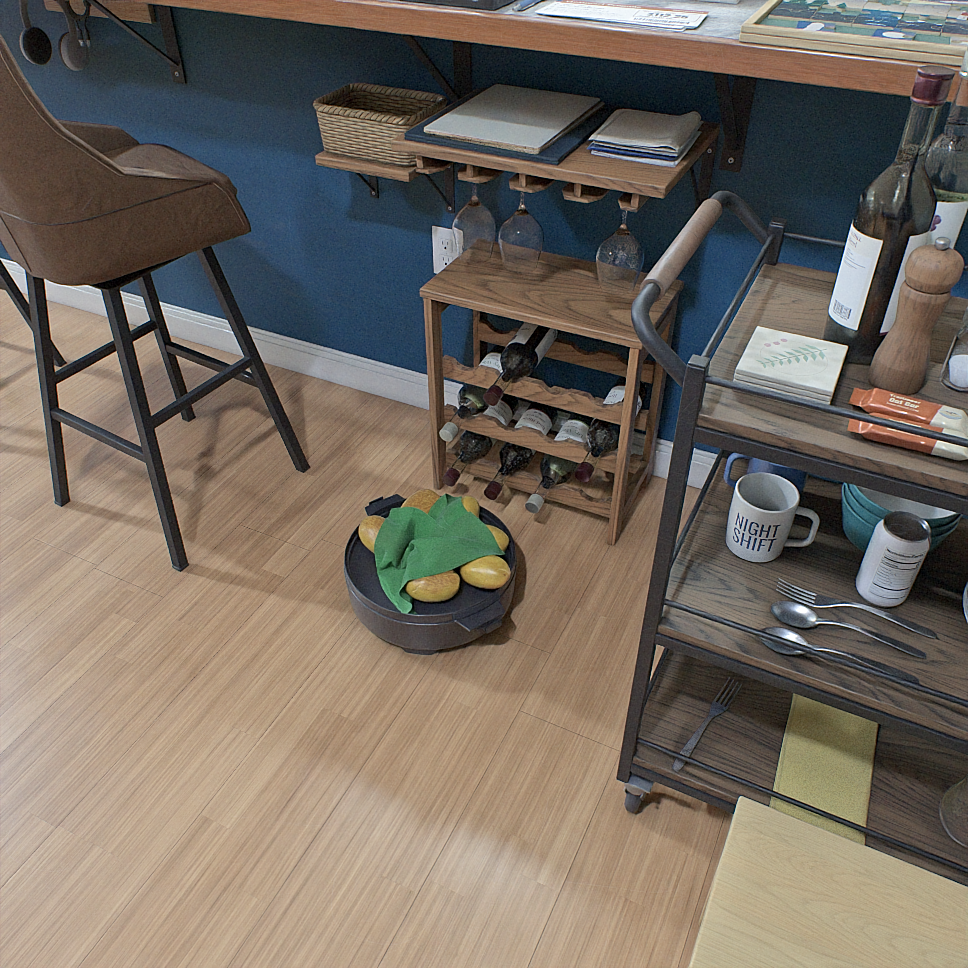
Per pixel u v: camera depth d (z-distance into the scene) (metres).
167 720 1.565
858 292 0.927
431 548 1.663
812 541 1.179
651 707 1.380
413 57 1.760
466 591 1.668
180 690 1.615
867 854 1.042
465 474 2.095
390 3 1.306
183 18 1.949
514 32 1.243
